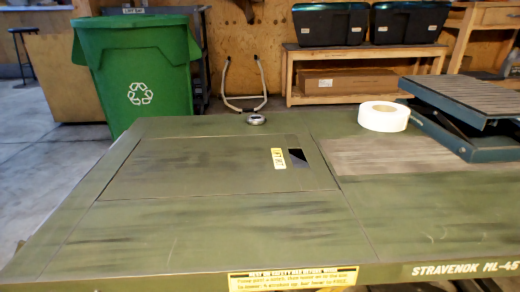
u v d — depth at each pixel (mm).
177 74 1750
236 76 3018
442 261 447
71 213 555
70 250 471
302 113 1040
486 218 525
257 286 450
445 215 534
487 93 780
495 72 2968
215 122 975
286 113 1043
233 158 745
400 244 472
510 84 2675
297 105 2789
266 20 2775
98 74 1648
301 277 445
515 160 703
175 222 528
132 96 1657
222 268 434
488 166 687
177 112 1837
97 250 470
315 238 487
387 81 2724
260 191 612
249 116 975
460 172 666
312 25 2454
